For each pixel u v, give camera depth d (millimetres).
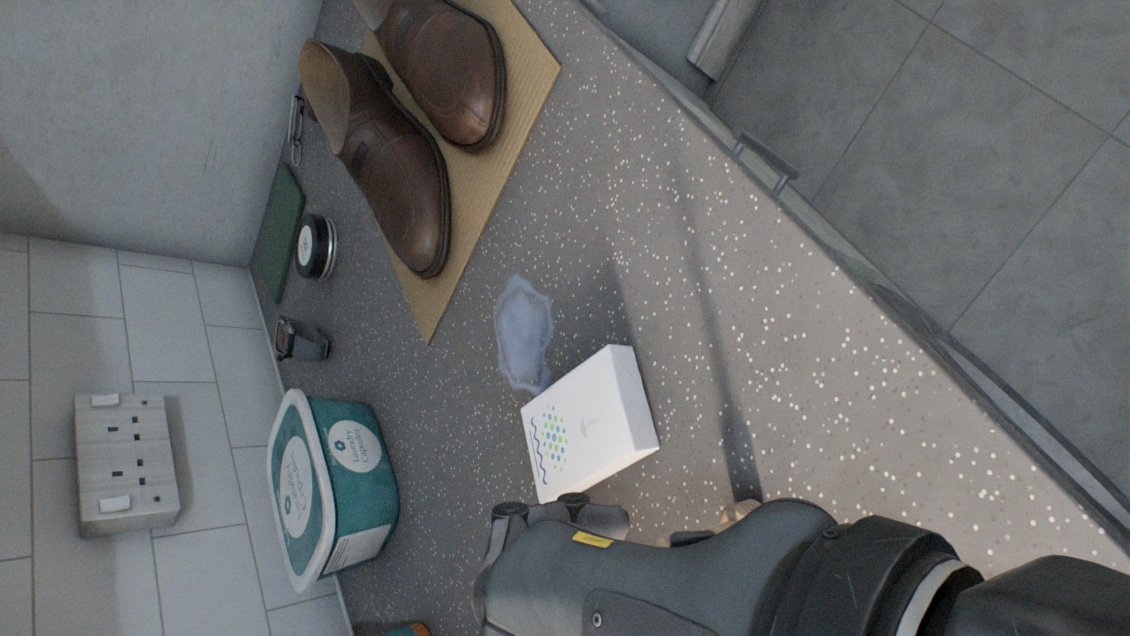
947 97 1082
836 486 331
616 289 448
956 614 95
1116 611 91
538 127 518
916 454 304
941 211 1080
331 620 703
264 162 937
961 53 1070
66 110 759
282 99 900
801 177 1263
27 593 555
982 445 285
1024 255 993
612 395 404
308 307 839
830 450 334
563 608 160
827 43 1238
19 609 544
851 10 1208
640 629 146
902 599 110
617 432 399
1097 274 928
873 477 318
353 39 780
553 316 493
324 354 775
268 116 902
